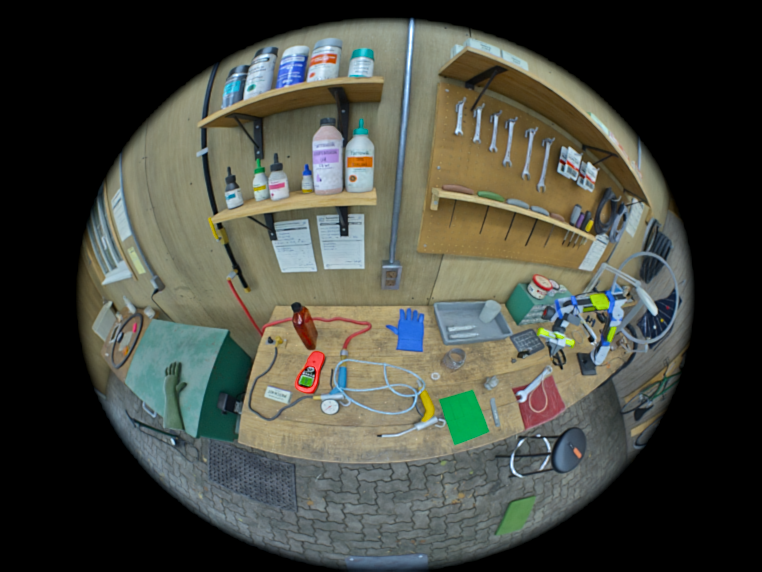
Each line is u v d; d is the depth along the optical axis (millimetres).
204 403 387
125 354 351
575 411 961
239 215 333
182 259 533
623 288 801
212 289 686
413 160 409
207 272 611
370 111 293
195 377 442
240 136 271
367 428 442
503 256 629
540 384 522
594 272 702
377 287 749
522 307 728
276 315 745
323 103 249
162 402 286
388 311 804
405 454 379
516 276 741
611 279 796
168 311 781
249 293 726
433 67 162
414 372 595
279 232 538
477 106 245
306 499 560
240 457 695
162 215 351
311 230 551
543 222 509
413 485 734
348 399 497
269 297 753
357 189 382
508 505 407
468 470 791
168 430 529
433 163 395
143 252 423
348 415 469
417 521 452
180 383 374
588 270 689
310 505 519
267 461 743
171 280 601
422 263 675
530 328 743
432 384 561
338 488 687
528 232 547
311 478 721
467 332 726
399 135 339
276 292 734
